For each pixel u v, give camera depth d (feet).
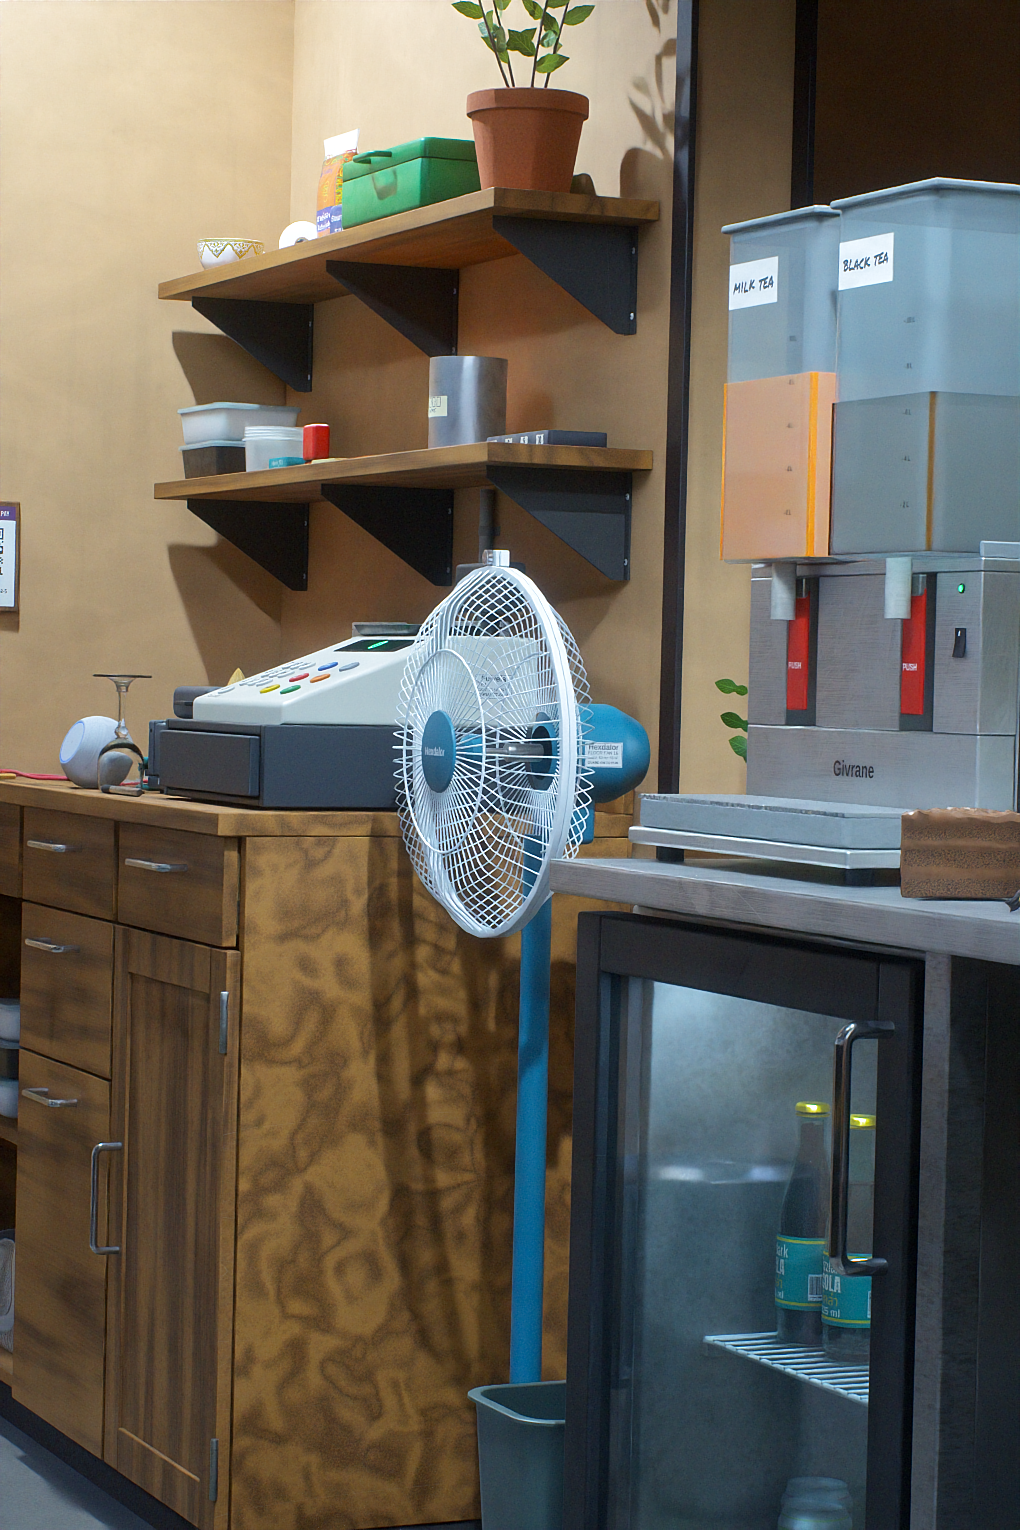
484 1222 13.615
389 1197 13.447
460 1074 13.553
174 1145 13.727
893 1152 8.645
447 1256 13.555
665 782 13.651
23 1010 15.579
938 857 8.759
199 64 17.386
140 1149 14.111
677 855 10.350
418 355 16.062
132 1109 14.211
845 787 10.033
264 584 17.616
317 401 17.228
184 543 17.435
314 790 13.388
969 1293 8.473
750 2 13.774
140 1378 14.076
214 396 17.474
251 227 17.526
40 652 17.147
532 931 12.565
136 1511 14.668
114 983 14.389
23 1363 15.513
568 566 14.561
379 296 15.523
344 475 14.922
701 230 13.718
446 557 15.697
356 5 16.817
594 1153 10.200
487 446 13.554
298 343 17.293
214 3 17.408
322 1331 13.350
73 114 17.128
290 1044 13.259
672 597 13.615
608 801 12.660
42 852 15.342
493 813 13.604
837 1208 8.603
